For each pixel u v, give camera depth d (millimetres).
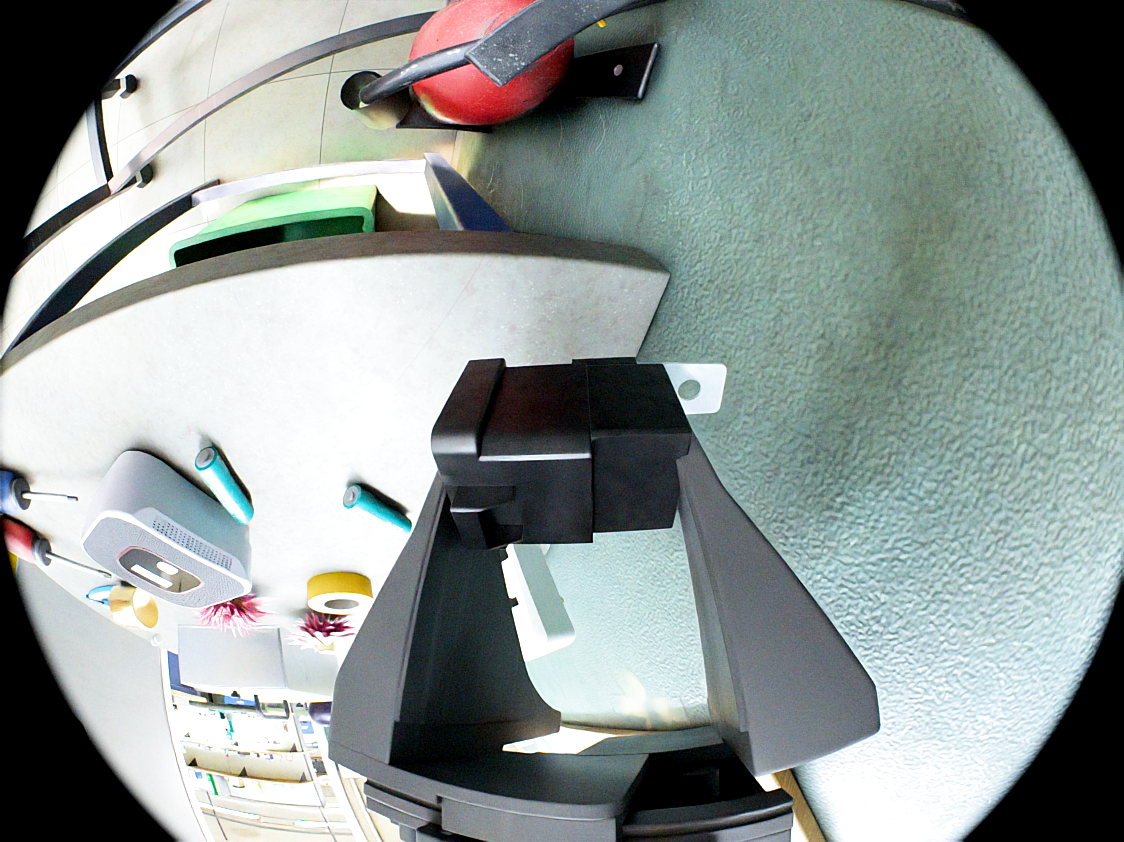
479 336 136
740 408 132
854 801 52
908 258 62
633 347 174
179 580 101
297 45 280
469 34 101
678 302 154
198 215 433
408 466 173
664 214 151
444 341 131
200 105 184
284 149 466
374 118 150
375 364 125
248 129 372
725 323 132
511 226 341
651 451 66
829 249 85
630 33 127
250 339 91
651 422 66
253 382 102
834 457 96
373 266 98
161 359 71
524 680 93
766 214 103
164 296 60
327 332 106
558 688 392
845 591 90
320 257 90
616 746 80
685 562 168
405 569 67
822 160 76
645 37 120
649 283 148
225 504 117
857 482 88
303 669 276
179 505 96
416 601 61
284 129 429
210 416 99
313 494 158
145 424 79
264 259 84
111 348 51
